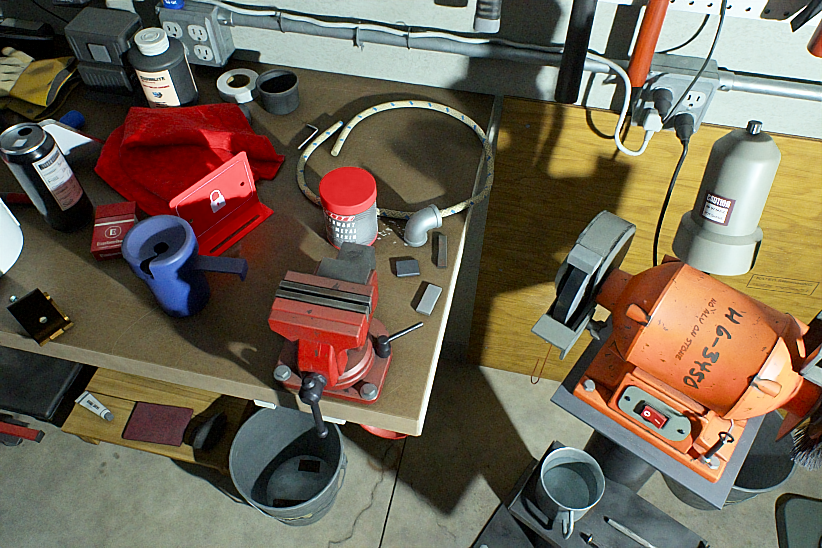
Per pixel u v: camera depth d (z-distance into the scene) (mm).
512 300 1547
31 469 1661
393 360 781
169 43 1021
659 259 1317
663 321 727
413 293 843
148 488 1630
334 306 662
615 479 1028
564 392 878
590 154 1144
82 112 1077
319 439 1591
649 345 741
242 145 967
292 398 765
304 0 1046
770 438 1507
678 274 744
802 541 1501
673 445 809
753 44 934
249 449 1506
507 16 987
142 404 1623
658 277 750
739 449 827
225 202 888
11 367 1740
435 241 899
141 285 852
